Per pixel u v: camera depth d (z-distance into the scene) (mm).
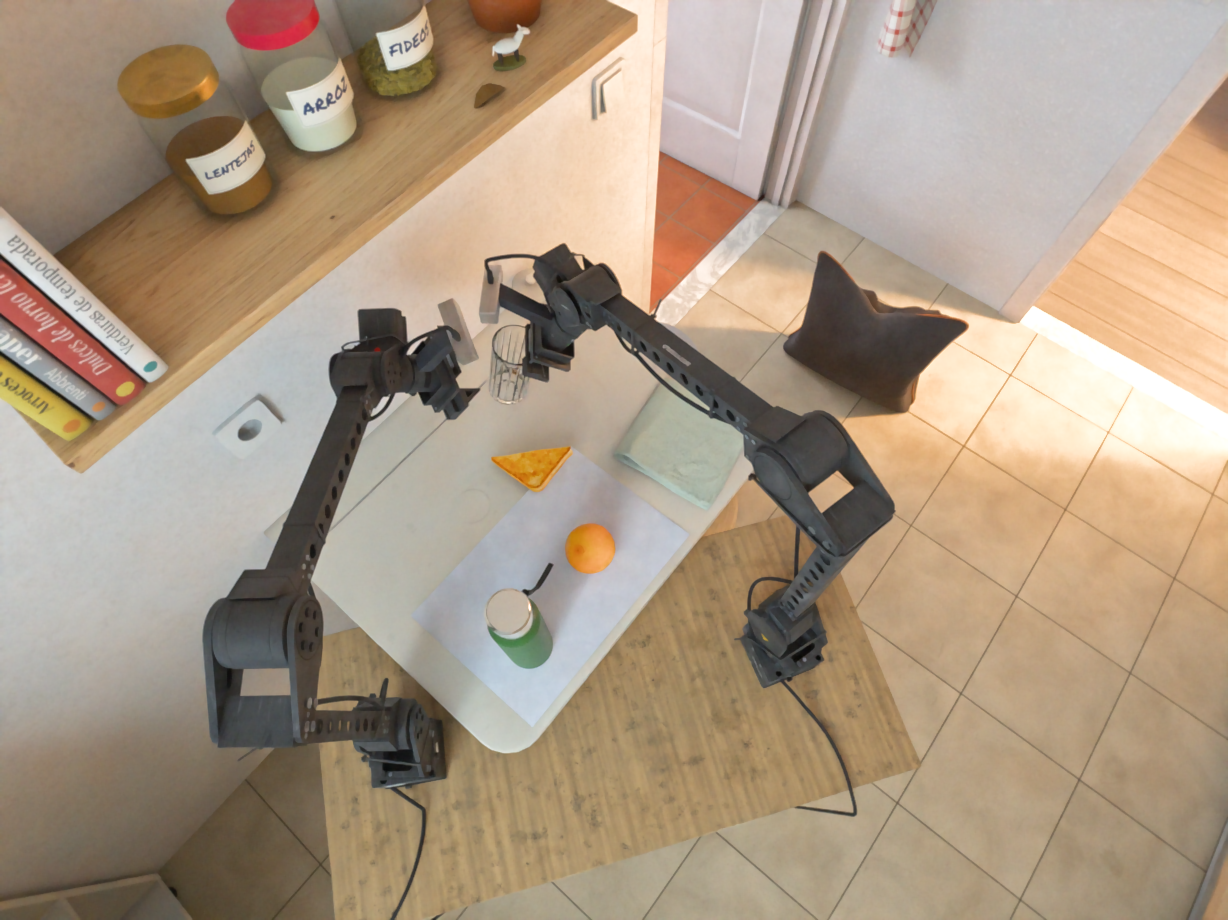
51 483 799
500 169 1114
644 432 1228
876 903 1555
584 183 1335
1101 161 1737
